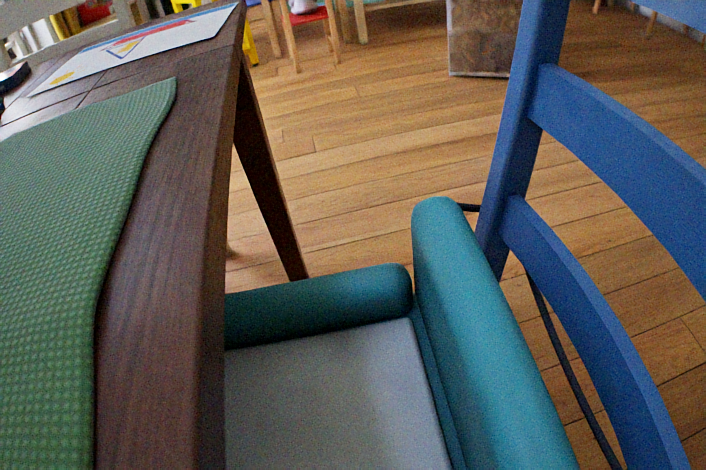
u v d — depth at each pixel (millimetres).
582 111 251
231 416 336
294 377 357
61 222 226
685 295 917
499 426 203
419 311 401
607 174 240
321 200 1421
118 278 185
